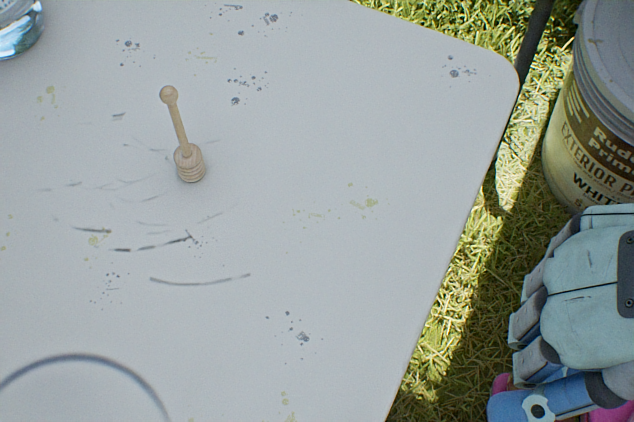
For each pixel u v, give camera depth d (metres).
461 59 0.696
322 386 0.595
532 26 1.256
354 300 0.619
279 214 0.646
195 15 0.718
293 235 0.640
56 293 0.626
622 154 1.210
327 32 0.709
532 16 1.252
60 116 0.683
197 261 0.633
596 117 1.201
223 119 0.679
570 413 0.344
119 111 0.684
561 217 1.420
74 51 0.707
